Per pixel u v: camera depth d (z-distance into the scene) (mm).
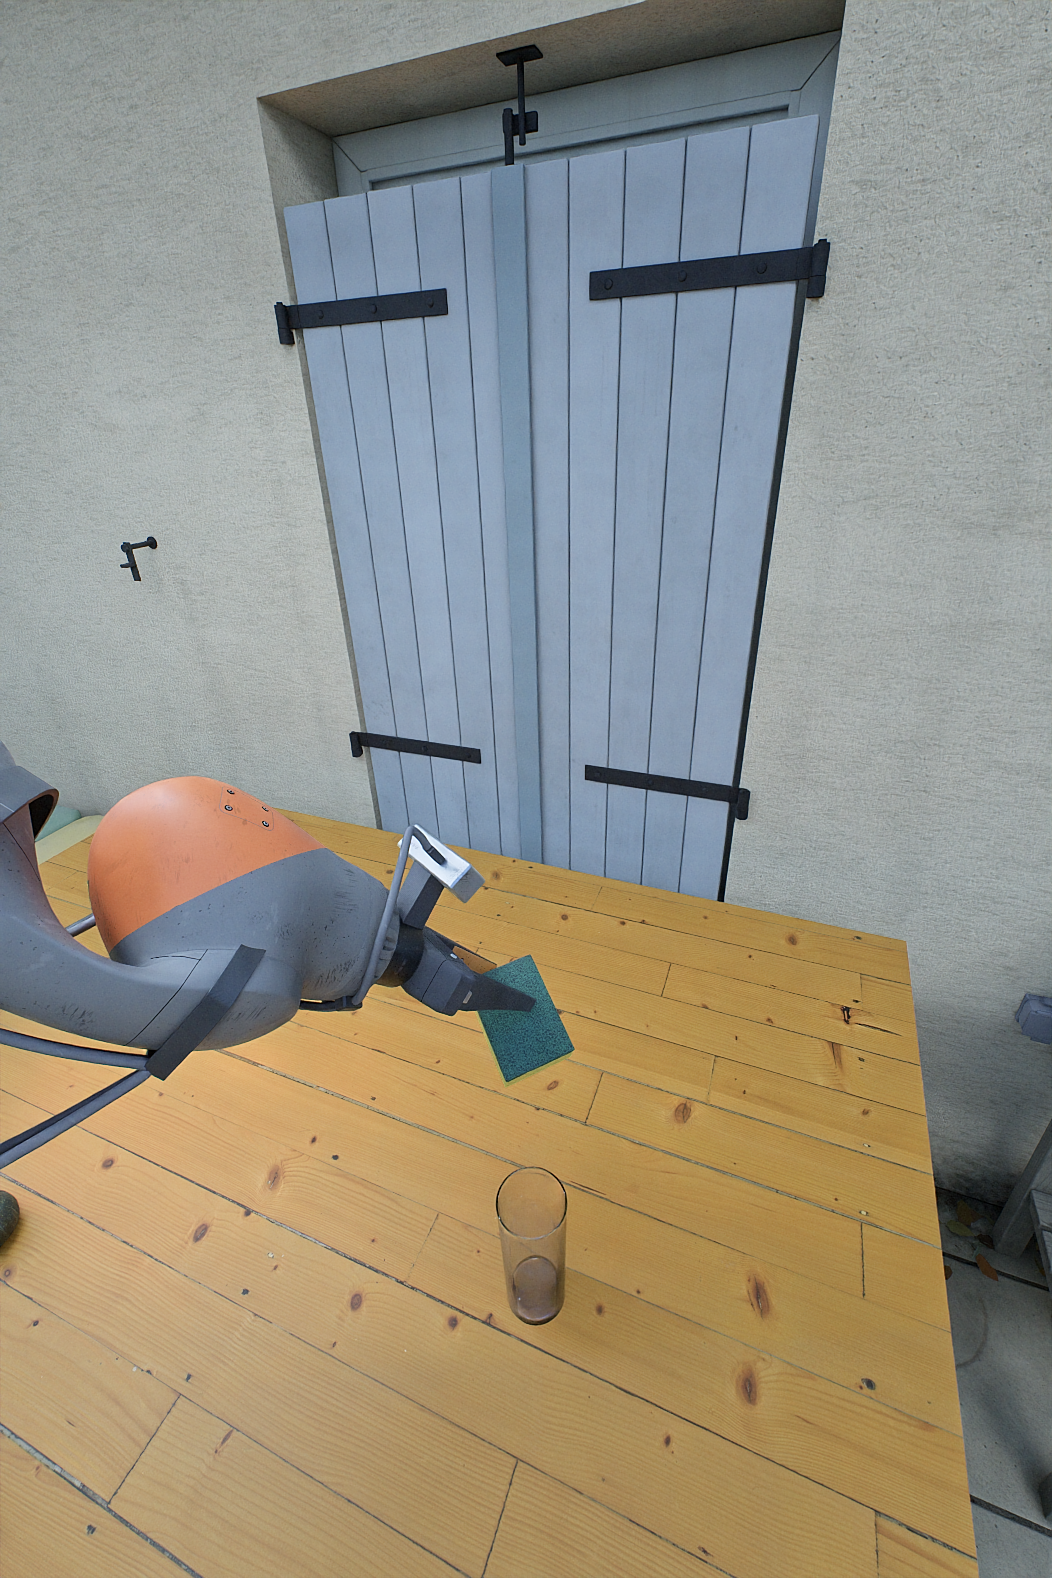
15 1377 653
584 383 1091
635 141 1093
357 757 1650
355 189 1257
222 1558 544
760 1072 923
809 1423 604
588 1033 990
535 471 1183
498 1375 642
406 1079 932
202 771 1894
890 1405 613
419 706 1512
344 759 1670
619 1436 600
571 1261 725
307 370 1269
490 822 1591
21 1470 595
